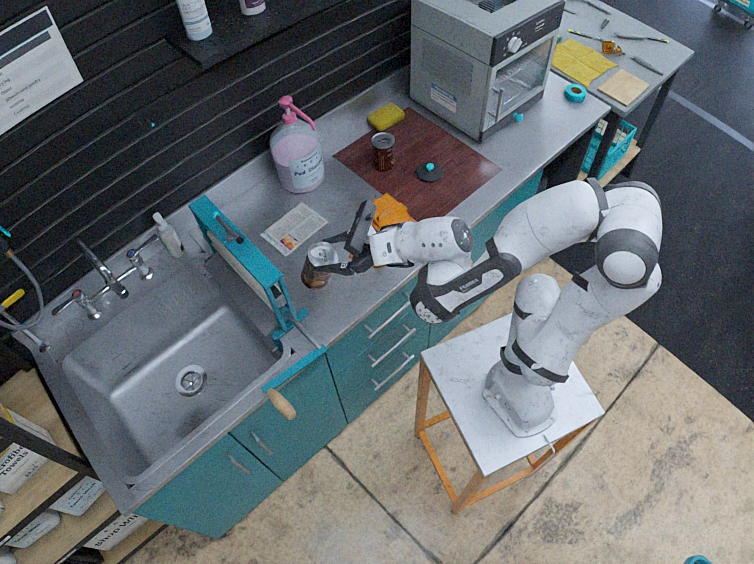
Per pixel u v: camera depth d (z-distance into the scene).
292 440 1.733
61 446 1.292
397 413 2.224
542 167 1.778
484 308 2.489
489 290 0.961
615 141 2.787
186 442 1.268
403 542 1.940
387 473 2.087
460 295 0.984
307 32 1.475
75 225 1.304
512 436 1.314
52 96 1.029
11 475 1.173
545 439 1.307
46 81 0.995
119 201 1.384
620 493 2.013
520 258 0.915
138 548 1.829
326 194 1.697
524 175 1.734
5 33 0.857
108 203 1.346
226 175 1.629
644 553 1.876
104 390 1.608
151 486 1.207
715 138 3.138
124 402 1.641
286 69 1.515
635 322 2.430
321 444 1.999
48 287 1.351
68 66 1.014
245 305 1.449
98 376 1.555
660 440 2.124
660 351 2.350
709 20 3.994
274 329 1.438
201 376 1.694
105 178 1.289
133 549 1.808
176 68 1.241
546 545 1.918
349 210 1.660
